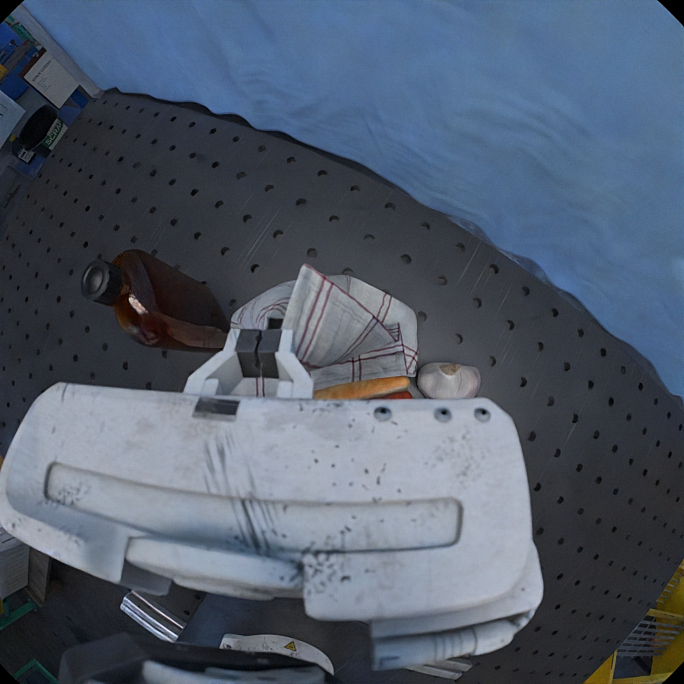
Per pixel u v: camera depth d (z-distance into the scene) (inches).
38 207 17.62
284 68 10.69
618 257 9.81
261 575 2.58
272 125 16.08
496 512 3.36
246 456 3.88
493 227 14.33
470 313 15.27
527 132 8.12
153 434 3.97
